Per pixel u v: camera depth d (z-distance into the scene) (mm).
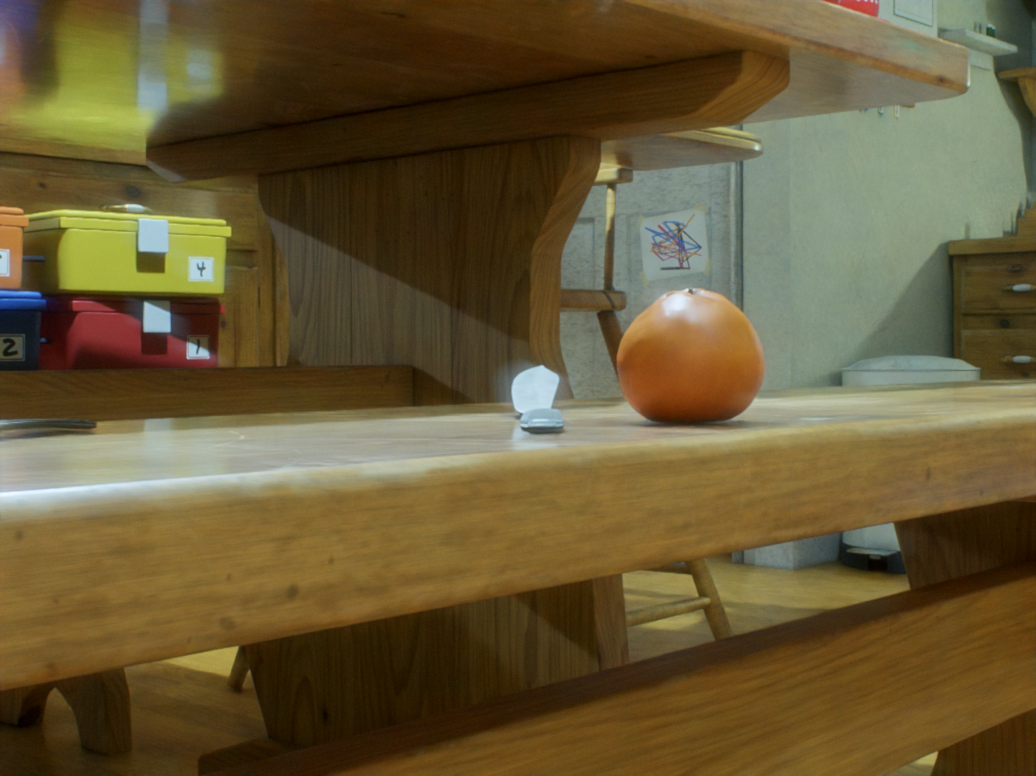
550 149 1306
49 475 364
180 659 2332
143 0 979
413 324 1425
